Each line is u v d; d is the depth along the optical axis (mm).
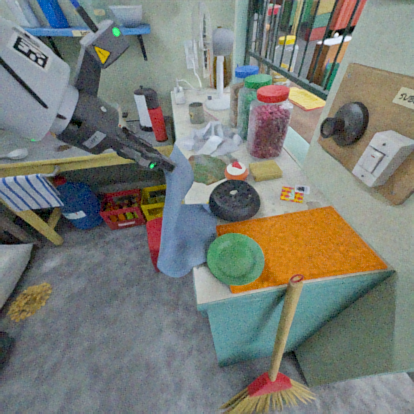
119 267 1481
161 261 488
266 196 608
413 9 358
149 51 1242
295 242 485
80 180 1775
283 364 1055
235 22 1145
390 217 426
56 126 242
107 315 1265
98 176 1775
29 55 203
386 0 393
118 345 1156
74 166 1217
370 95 414
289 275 430
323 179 596
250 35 1151
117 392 1034
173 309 1255
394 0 382
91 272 1472
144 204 1695
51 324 1265
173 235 522
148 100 1051
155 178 1889
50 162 1154
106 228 1751
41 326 1264
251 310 484
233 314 482
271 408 963
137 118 1488
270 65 958
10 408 1055
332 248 469
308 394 921
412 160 361
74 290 1392
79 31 1018
